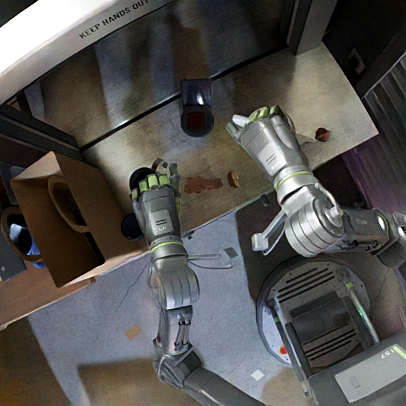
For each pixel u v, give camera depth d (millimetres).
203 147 935
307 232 447
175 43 956
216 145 932
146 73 961
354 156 1545
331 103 902
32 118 734
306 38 817
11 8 813
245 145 544
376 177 1416
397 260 617
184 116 869
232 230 1715
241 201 919
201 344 1709
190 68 948
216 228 1723
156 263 605
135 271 1758
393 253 611
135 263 1760
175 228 633
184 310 610
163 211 634
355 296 1302
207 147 934
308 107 909
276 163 508
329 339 1400
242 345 1687
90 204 756
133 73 965
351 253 1647
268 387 1662
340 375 688
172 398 1713
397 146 1113
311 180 475
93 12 415
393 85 956
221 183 909
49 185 604
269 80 923
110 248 736
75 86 984
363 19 981
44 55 444
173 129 946
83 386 1768
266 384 1664
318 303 1376
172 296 566
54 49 444
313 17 709
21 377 1814
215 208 926
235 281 1704
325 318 1298
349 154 1600
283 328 1340
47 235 759
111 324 1762
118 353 1753
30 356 1810
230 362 1689
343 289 1404
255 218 1705
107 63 976
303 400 1638
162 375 750
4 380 1829
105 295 1771
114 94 969
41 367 1800
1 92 464
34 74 473
